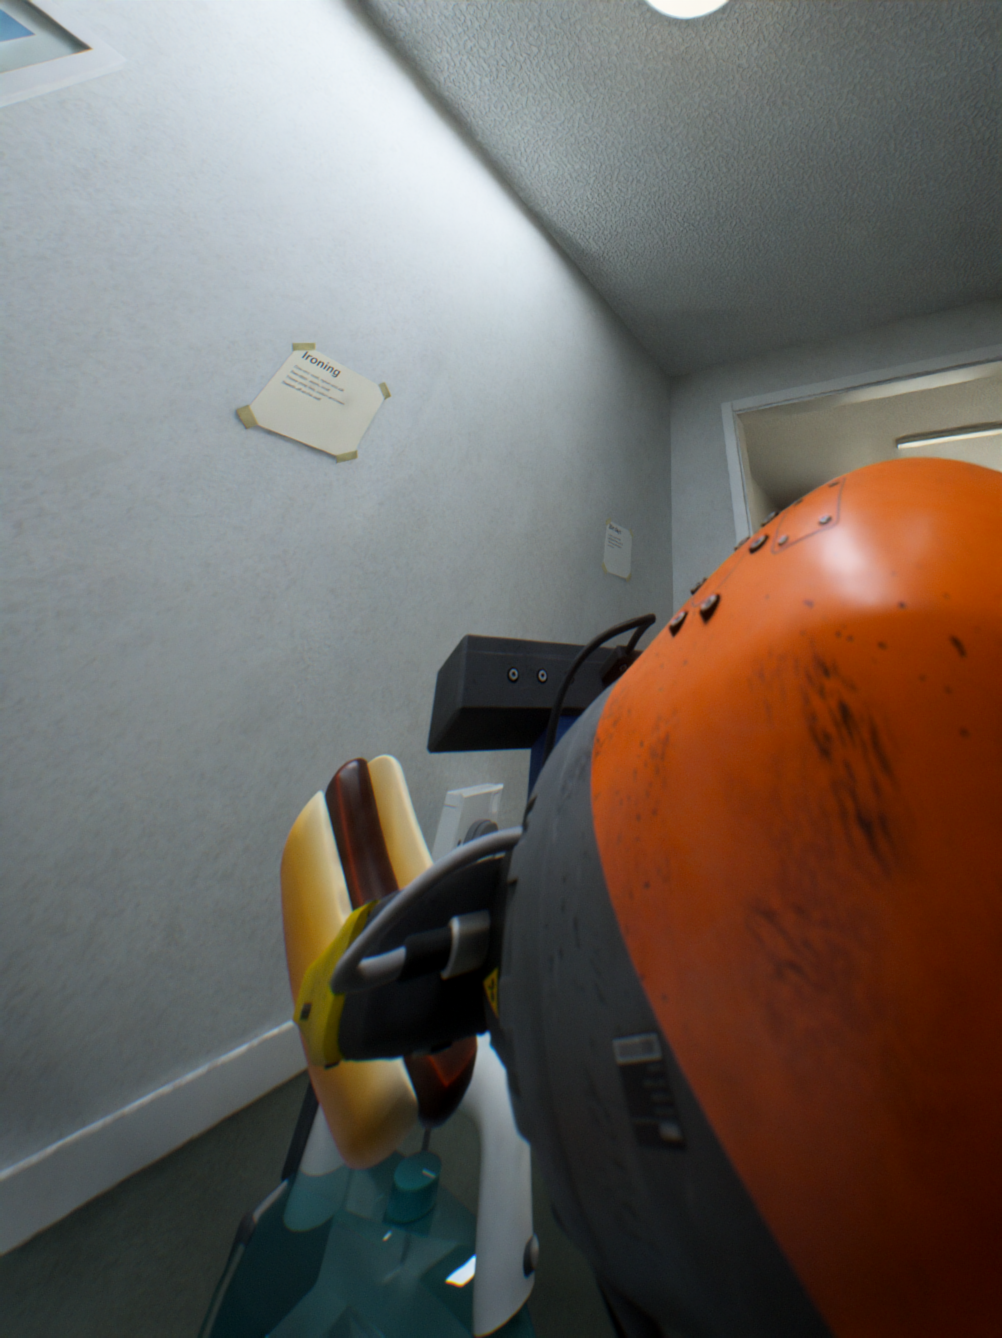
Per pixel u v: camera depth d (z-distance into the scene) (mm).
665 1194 68
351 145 748
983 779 55
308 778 453
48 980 301
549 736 162
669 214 1250
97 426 396
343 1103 159
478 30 904
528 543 840
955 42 900
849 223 1259
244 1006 372
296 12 729
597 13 876
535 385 1014
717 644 93
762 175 1147
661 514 1419
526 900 110
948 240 1299
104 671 360
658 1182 69
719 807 74
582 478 1073
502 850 139
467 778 600
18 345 371
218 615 430
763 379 1689
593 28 896
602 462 1182
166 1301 304
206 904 371
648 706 104
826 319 1592
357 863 216
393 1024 126
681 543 1412
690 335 1685
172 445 437
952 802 55
